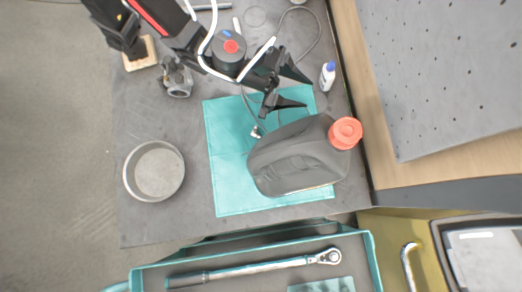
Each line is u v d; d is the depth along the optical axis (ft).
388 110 1.512
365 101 2.019
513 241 2.251
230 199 2.167
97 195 5.204
